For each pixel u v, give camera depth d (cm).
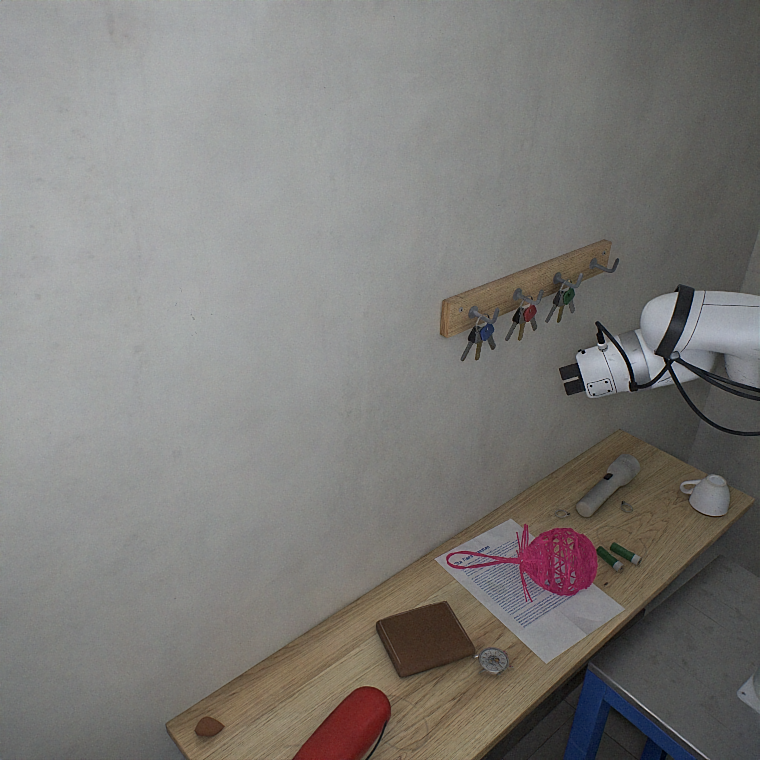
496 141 90.5
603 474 138.6
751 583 126.5
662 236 130.0
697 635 116.7
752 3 118.2
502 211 96.9
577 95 97.6
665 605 121.7
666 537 124.8
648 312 89.3
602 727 118.3
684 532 125.9
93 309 64.2
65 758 83.9
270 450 85.9
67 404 66.2
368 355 90.7
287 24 65.5
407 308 92.0
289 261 76.5
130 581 79.7
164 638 86.8
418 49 76.6
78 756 85.2
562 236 108.8
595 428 143.9
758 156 143.4
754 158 142.5
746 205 149.1
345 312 85.0
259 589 94.9
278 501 90.5
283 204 73.1
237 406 79.8
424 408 103.1
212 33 61.3
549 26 88.5
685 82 114.3
